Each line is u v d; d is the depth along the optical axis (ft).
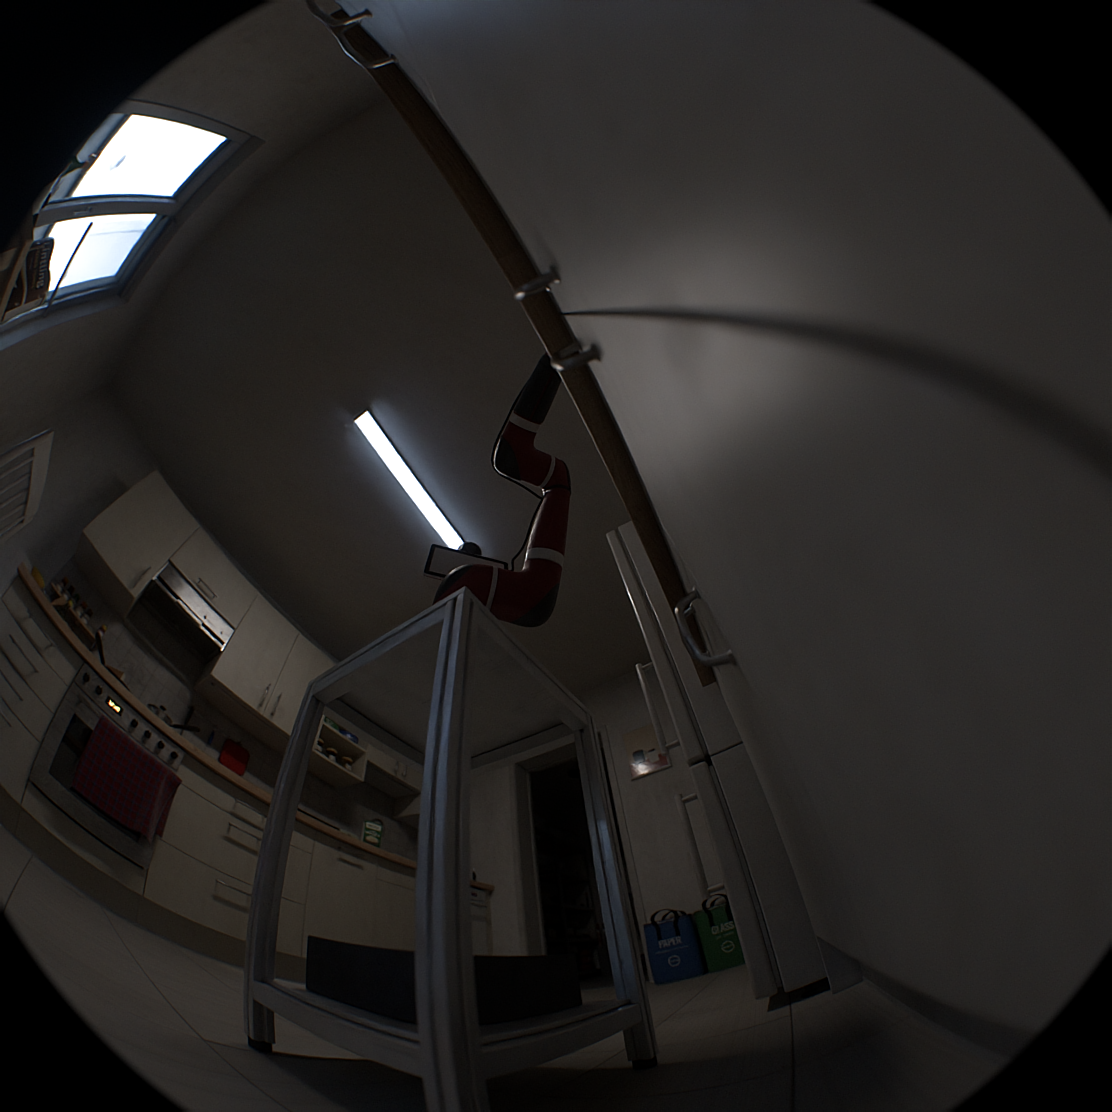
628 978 1.433
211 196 2.450
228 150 1.831
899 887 0.328
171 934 1.821
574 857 15.326
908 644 0.253
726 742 3.117
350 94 2.166
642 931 6.194
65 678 2.083
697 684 3.664
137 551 4.326
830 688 0.491
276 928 1.167
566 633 10.245
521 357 6.279
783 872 2.129
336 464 6.906
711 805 2.785
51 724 1.615
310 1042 0.882
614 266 0.521
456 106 0.554
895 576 0.246
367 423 6.362
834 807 0.636
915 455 0.172
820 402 0.250
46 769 1.281
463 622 1.964
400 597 8.984
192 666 5.611
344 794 7.940
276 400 5.892
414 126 0.914
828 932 1.040
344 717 2.524
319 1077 0.484
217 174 2.172
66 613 3.008
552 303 1.599
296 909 3.835
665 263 0.356
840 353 0.194
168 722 3.788
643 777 8.988
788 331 0.243
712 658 1.551
